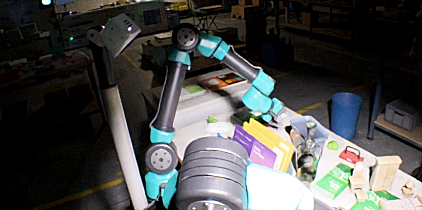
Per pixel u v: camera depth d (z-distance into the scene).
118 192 2.437
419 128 2.438
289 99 3.756
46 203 2.346
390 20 6.955
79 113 3.459
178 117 1.757
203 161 0.415
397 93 3.606
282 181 0.443
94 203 2.327
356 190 1.127
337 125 2.762
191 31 1.062
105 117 3.789
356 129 2.950
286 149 1.155
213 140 0.438
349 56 5.144
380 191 1.098
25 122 3.263
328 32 6.031
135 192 0.933
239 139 1.301
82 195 2.424
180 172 0.443
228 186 0.390
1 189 2.539
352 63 4.792
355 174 1.109
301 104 3.597
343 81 4.126
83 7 9.122
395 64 2.261
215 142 0.435
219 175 0.398
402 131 2.434
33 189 2.526
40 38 5.325
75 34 7.511
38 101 4.583
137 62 5.979
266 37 5.142
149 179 1.101
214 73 2.264
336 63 4.851
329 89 3.919
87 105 3.657
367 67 4.565
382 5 7.633
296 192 0.438
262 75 1.130
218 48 1.092
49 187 2.545
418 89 3.650
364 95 3.650
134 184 0.919
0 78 2.832
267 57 4.943
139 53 6.129
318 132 1.360
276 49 4.789
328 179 1.171
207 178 0.394
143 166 2.752
